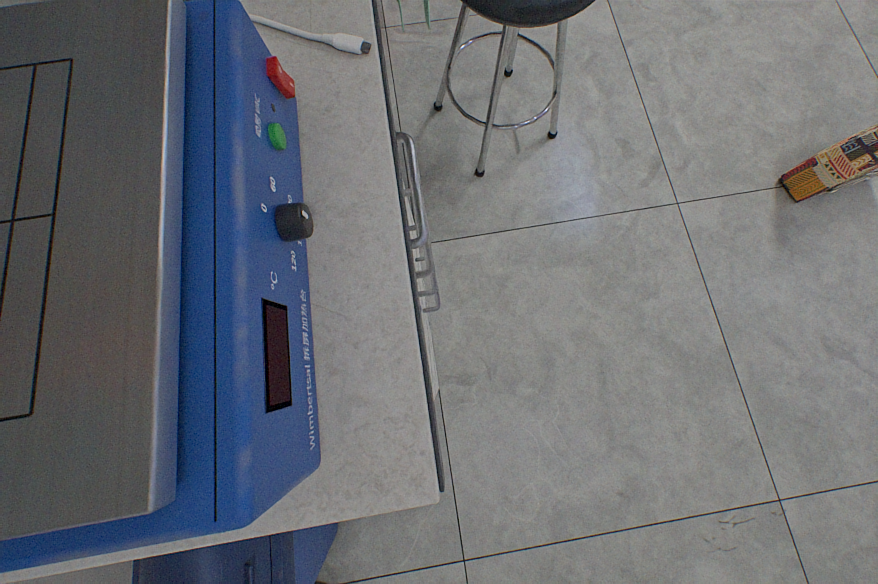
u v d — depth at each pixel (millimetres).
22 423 115
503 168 1110
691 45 1219
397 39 1232
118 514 108
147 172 136
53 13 155
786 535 866
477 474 902
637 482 896
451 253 1044
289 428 162
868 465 902
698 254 1039
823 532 867
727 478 897
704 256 1038
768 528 870
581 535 869
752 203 1077
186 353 137
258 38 198
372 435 205
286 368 167
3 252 129
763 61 1202
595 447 916
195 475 126
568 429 927
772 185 1091
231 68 169
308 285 214
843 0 1262
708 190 1088
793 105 1159
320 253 232
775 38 1224
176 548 192
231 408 132
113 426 115
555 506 884
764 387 949
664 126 1143
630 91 1176
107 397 117
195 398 133
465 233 1059
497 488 894
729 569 850
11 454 113
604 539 866
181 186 145
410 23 1248
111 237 130
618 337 983
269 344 155
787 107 1158
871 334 981
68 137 140
